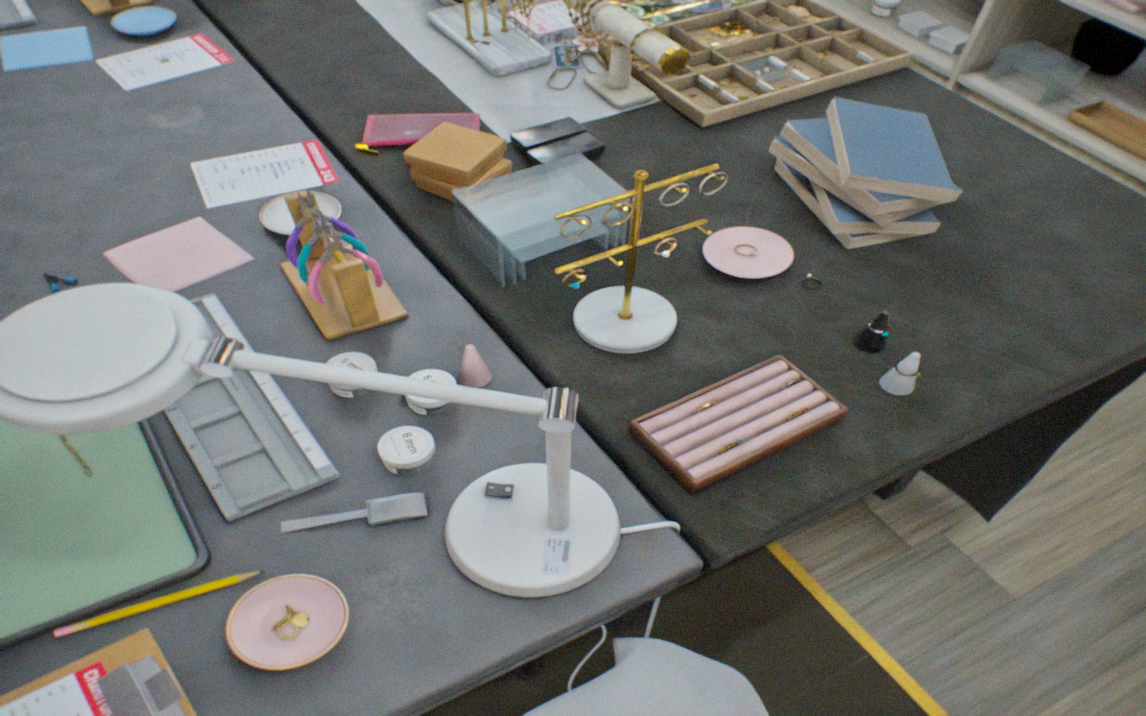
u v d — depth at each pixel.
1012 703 1.489
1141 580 1.650
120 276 0.967
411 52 1.303
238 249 0.999
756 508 0.781
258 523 0.761
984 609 1.605
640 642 0.864
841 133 0.997
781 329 0.932
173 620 0.700
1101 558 1.680
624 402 0.861
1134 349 0.922
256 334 0.912
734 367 0.894
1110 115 2.520
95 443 0.810
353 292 0.861
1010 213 1.072
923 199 0.970
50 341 0.533
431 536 0.755
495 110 1.203
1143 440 1.874
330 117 1.185
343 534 0.755
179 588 0.719
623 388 0.873
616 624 1.532
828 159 0.995
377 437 0.826
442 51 1.307
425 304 0.946
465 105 1.211
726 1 1.398
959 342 0.924
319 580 0.709
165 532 0.749
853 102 1.054
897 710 1.478
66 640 0.687
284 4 1.397
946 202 0.995
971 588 1.633
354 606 0.711
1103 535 1.714
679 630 1.567
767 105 1.206
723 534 0.763
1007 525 1.726
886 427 0.846
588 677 1.507
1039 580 1.646
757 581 1.635
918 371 0.852
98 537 0.744
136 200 1.056
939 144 1.169
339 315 0.920
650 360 0.899
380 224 1.035
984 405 0.866
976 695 1.497
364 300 0.878
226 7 1.386
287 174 1.096
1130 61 2.608
